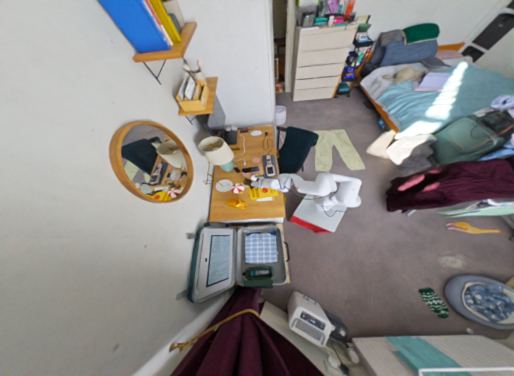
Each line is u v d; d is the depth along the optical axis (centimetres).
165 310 66.2
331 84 265.0
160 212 70.1
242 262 122.2
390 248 157.7
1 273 28.8
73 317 37.7
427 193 127.4
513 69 205.6
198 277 85.4
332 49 216.5
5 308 28.8
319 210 124.7
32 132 34.7
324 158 221.0
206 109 93.2
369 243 161.5
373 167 208.5
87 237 42.4
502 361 89.6
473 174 112.1
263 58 107.3
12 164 31.5
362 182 198.2
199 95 97.0
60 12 42.4
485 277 140.5
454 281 134.6
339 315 134.2
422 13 211.2
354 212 179.2
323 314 115.5
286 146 163.0
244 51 102.7
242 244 129.1
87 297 40.8
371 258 154.4
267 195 119.0
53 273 35.3
